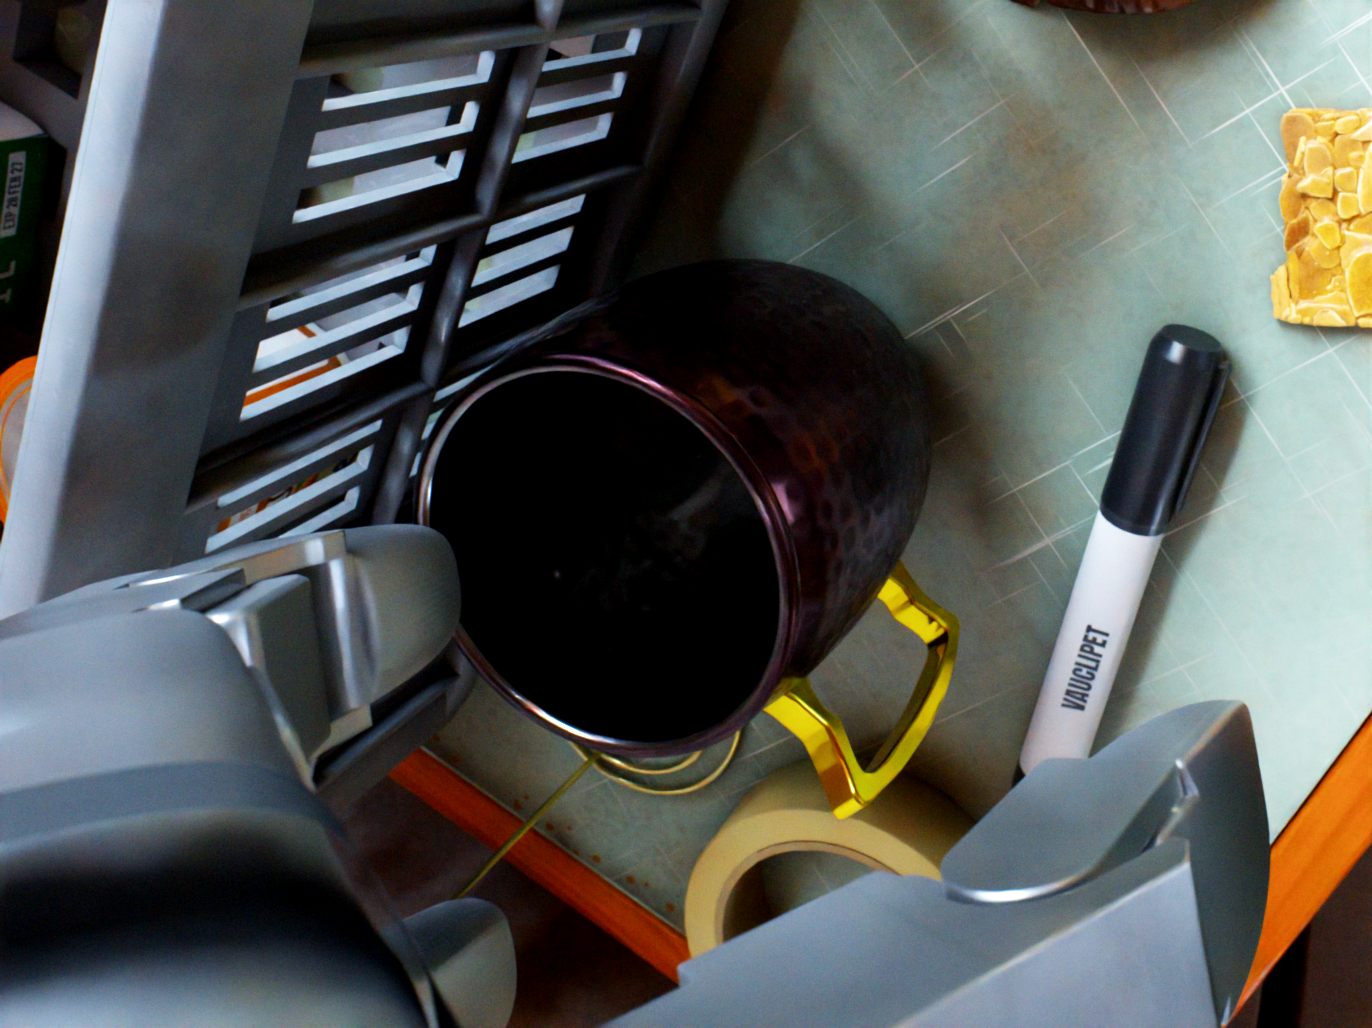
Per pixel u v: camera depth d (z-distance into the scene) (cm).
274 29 19.1
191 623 11.0
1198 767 12.6
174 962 6.9
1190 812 12.1
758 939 10.1
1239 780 13.6
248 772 7.8
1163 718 14.1
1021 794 12.1
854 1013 8.8
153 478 21.6
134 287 19.1
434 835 46.7
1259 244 30.9
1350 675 32.8
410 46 22.2
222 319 21.2
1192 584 33.4
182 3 17.3
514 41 24.7
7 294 40.7
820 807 35.6
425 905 44.4
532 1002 43.3
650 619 31.6
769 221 34.6
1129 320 32.3
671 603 32.2
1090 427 33.3
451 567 19.8
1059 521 34.1
